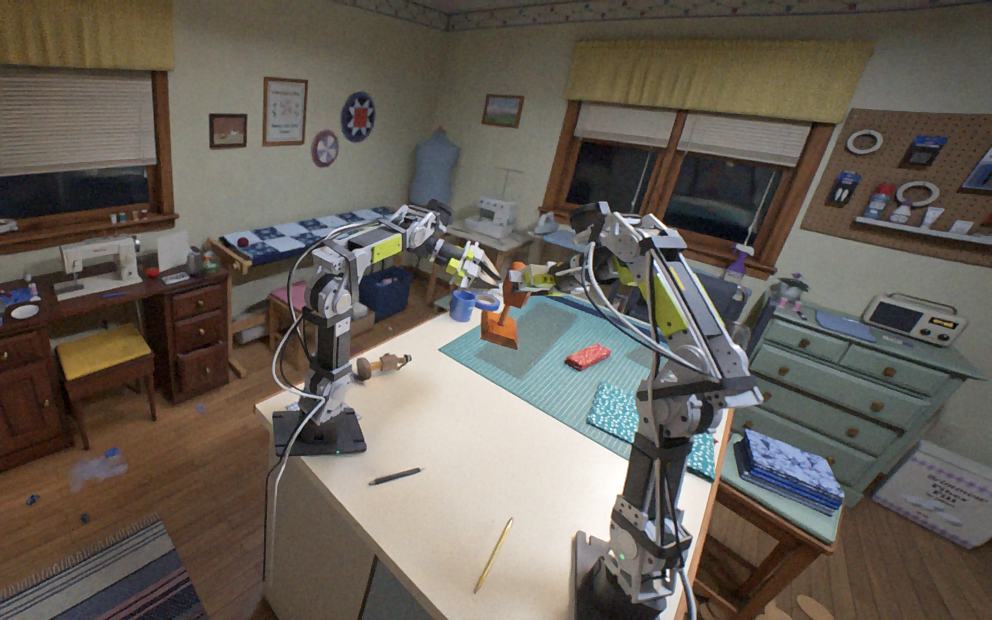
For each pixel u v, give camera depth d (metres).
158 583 1.306
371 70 2.860
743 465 1.079
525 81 2.803
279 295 2.471
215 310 2.111
